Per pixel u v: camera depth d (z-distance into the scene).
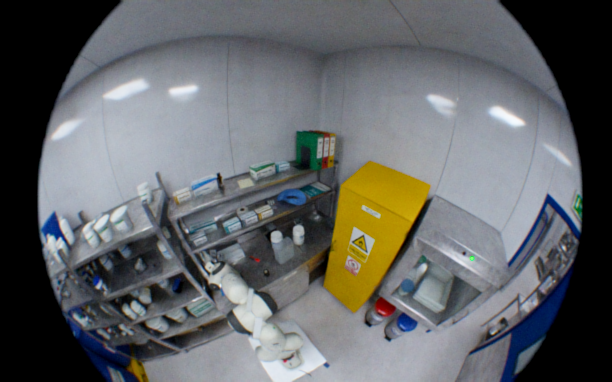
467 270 0.505
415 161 1.068
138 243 0.743
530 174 0.291
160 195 0.718
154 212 0.602
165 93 0.614
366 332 1.437
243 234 1.529
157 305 0.659
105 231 0.315
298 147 1.465
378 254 1.085
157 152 0.758
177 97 0.695
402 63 0.801
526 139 0.261
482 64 0.319
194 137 0.925
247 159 1.315
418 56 0.675
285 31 0.725
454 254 0.593
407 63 0.772
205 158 1.055
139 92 0.457
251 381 0.838
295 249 1.537
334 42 0.905
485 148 0.583
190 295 0.847
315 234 1.735
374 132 1.263
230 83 0.909
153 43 0.294
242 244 1.537
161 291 0.776
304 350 0.766
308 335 1.440
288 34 0.777
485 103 0.459
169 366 0.587
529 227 0.323
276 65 1.052
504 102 0.323
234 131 1.126
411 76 0.807
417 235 0.752
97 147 0.330
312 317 1.654
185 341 0.939
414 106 0.906
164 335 0.664
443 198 0.959
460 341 0.885
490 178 0.604
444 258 0.620
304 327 1.531
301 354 0.738
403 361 0.984
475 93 0.490
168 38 0.346
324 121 1.649
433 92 0.742
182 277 0.958
